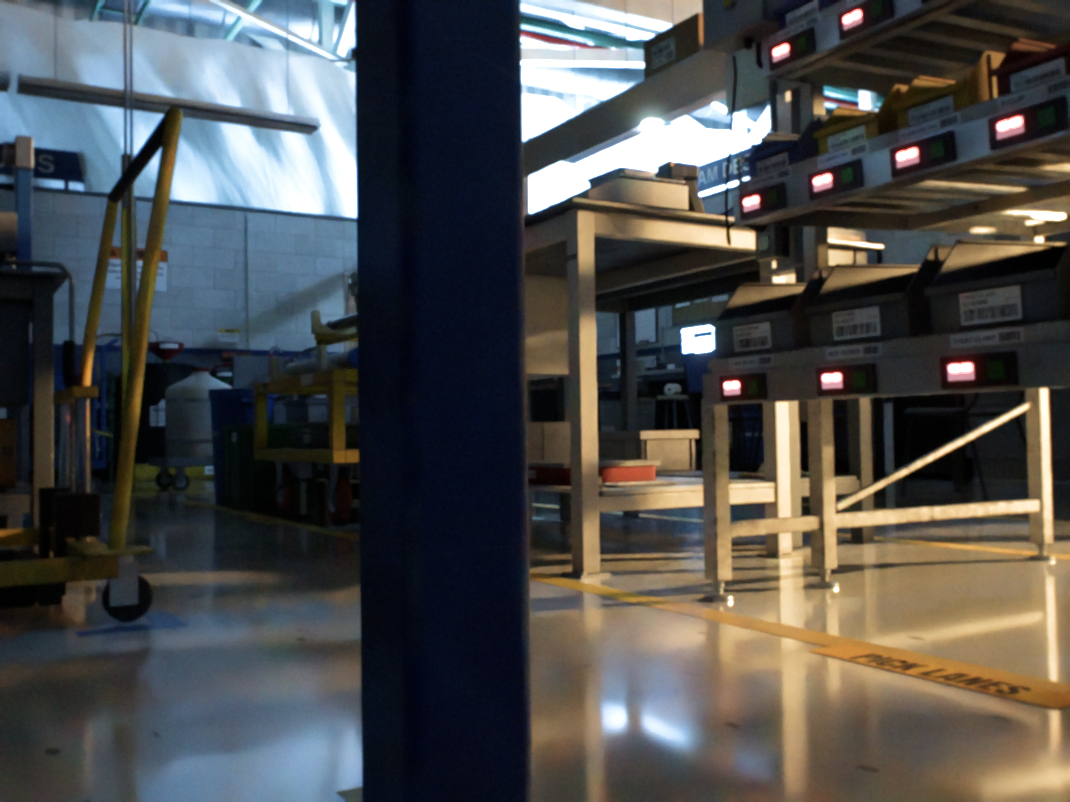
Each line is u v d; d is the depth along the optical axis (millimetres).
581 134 3421
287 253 10243
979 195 2130
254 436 4815
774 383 1853
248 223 10055
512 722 215
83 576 1860
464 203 214
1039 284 1439
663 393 9582
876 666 1451
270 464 5018
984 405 6568
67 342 2313
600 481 2547
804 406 2237
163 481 7303
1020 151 1587
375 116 220
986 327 1515
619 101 3088
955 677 1380
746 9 2266
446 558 209
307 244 10352
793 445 2912
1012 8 1975
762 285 2098
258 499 4982
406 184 208
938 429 6820
